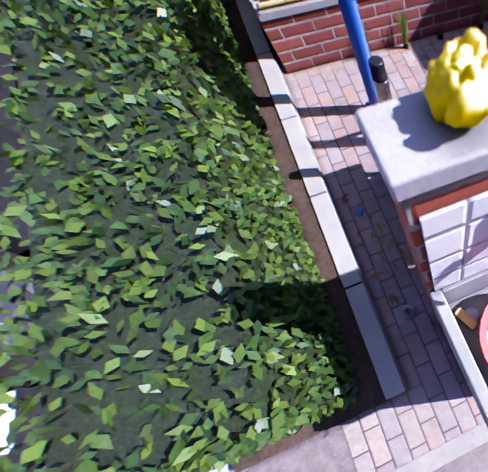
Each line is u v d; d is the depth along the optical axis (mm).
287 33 1756
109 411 605
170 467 623
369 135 292
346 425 1344
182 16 1164
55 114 882
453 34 2148
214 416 626
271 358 743
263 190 1200
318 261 1483
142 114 867
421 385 1413
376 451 1319
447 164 288
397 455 1319
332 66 1992
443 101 265
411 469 1304
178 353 654
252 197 1087
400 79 1990
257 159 1370
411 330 1489
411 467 1306
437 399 1398
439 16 2036
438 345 1474
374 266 1581
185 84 935
